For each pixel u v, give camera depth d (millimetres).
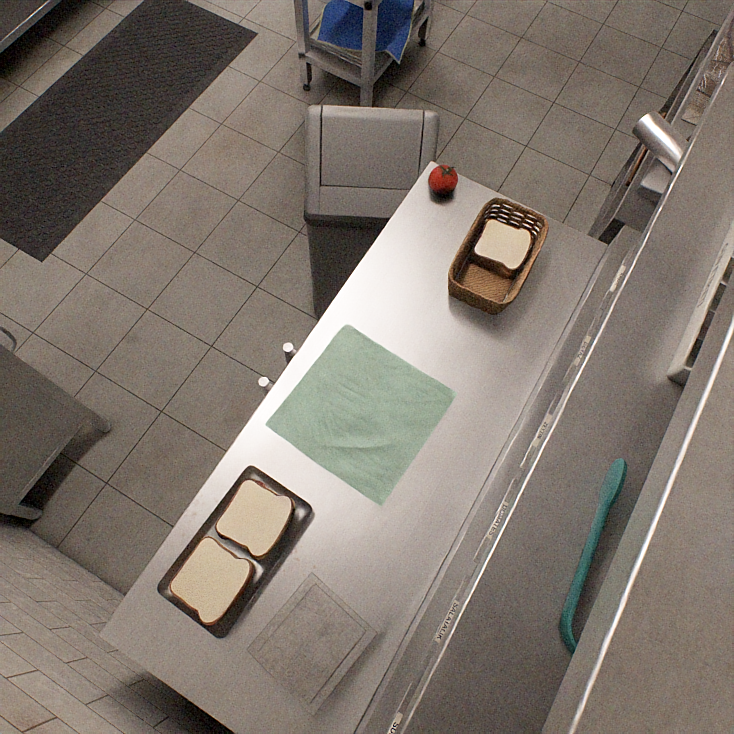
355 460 1097
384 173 1544
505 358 1181
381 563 1031
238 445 1105
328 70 2439
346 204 1584
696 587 260
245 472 1075
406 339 1192
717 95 825
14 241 2304
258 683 959
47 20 2761
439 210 1312
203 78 2635
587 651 262
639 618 255
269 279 2265
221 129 2536
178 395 2084
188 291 2240
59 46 2701
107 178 2422
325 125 1492
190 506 1062
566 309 1225
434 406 1139
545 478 619
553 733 251
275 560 1023
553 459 627
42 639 1093
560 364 1097
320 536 1046
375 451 1104
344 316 1209
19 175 2420
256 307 2219
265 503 1028
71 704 915
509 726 534
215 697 950
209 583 978
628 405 651
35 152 2461
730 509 274
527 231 1242
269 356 2146
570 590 566
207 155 2482
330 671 931
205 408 2068
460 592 942
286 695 953
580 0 2877
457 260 1199
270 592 1010
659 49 2763
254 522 1016
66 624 1253
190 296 2232
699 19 2843
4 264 2269
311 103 2600
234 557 994
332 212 1595
